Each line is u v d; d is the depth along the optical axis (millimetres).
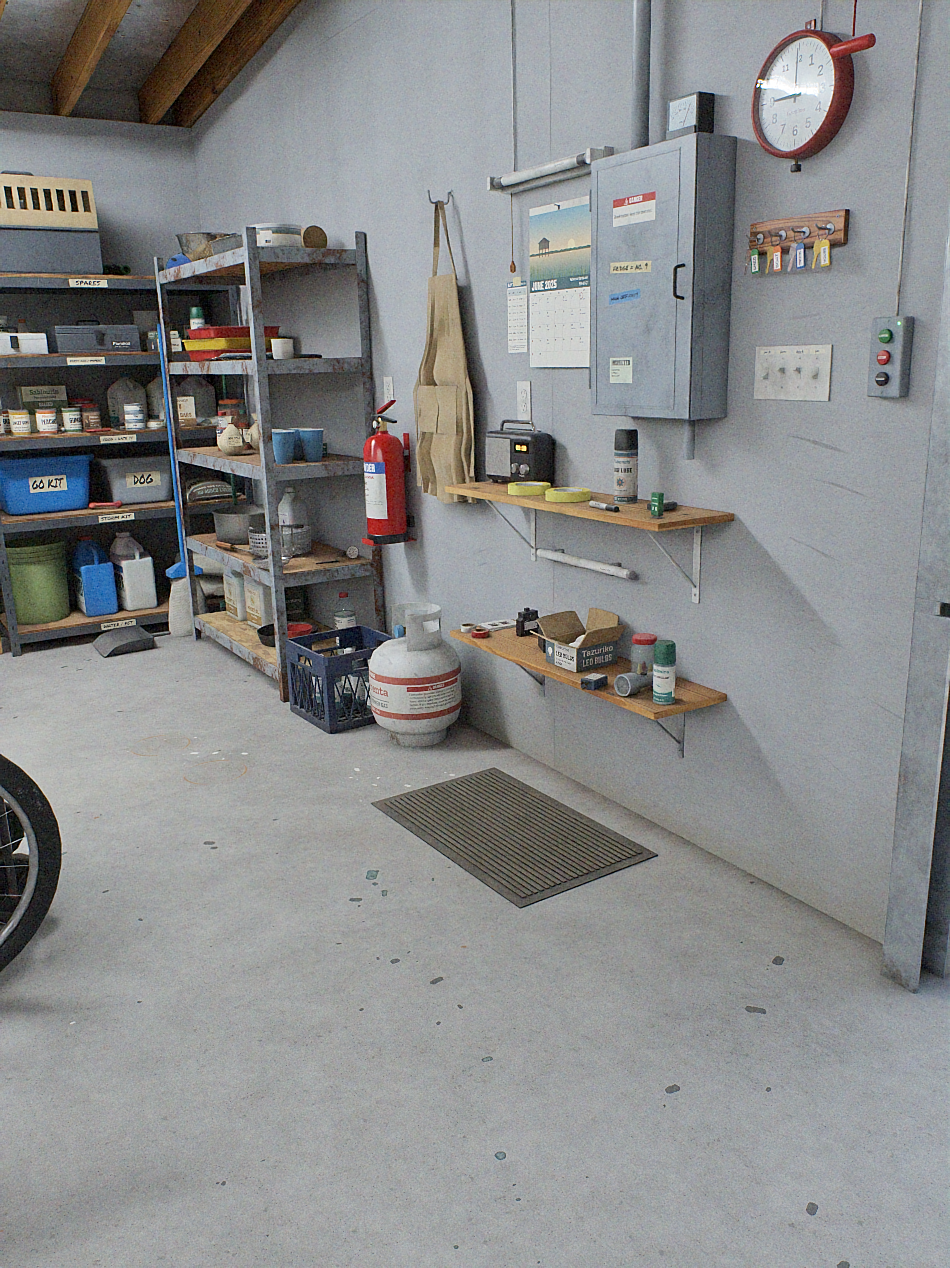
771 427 2290
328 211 3971
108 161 4927
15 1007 2118
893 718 2141
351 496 4216
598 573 2906
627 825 2863
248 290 3580
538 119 2804
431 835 2821
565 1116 1776
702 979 2153
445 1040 1982
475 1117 1779
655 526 2312
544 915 2414
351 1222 1569
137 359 4709
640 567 2747
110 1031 2034
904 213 1926
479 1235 1540
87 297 5005
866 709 2196
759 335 2276
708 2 2246
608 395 2560
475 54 2999
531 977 2175
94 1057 1959
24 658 4664
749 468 2364
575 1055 1930
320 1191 1629
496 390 3191
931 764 1965
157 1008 2103
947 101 1829
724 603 2503
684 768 2729
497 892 2519
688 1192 1609
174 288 4730
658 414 2418
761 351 2272
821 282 2116
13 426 4557
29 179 4366
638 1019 2029
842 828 2305
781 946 2265
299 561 4100
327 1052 1956
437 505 3623
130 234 5048
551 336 2890
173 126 5048
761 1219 1555
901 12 1875
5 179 4318
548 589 3128
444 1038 1987
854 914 2316
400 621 3553
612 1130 1741
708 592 2544
